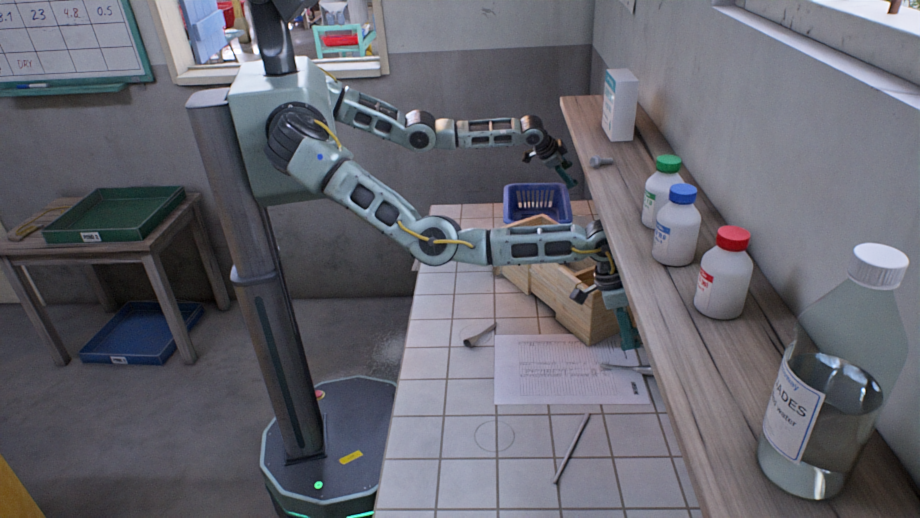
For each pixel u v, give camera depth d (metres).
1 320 2.925
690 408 0.631
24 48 2.312
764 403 0.631
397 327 2.713
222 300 2.864
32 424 2.303
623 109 1.272
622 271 0.868
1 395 2.455
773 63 0.799
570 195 2.594
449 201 2.629
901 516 0.511
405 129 1.557
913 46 0.586
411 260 2.804
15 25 2.266
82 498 1.995
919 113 0.526
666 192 0.921
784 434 0.511
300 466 1.743
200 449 2.153
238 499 1.961
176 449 2.159
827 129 0.674
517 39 2.248
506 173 2.548
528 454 1.018
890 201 0.569
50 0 2.213
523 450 1.026
